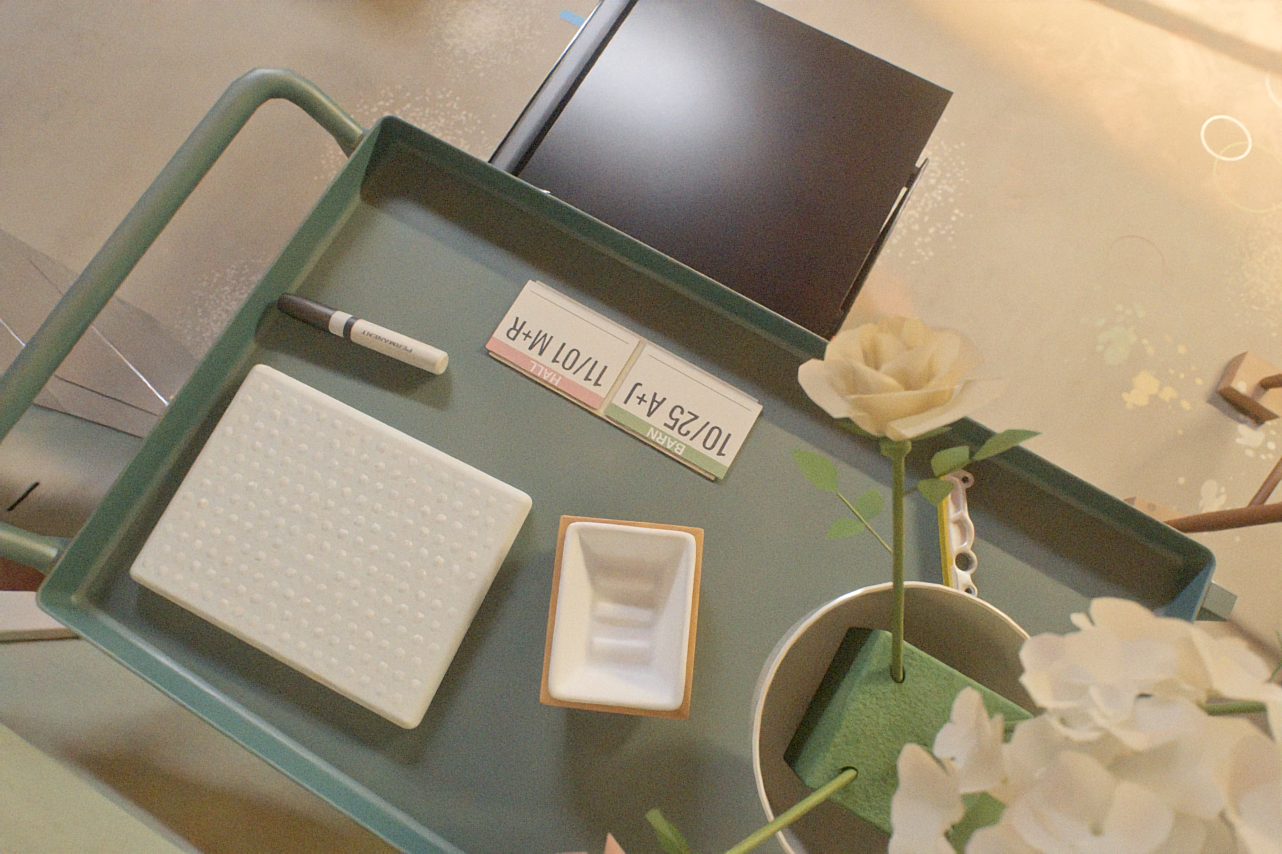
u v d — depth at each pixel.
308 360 0.552
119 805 0.497
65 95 1.516
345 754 0.494
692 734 0.497
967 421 0.511
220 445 0.521
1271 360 1.391
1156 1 1.560
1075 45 1.536
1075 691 0.190
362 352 0.553
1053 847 0.162
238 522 0.510
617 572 0.495
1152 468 1.347
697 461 0.533
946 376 0.283
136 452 0.505
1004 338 1.399
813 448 0.538
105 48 1.539
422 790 0.490
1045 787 0.168
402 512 0.511
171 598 0.501
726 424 0.538
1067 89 1.514
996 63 1.526
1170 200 1.461
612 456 0.537
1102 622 0.214
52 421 0.692
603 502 0.530
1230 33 1.544
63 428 0.709
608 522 0.490
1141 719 0.181
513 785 0.490
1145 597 0.515
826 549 0.523
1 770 0.463
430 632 0.495
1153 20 1.550
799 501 0.530
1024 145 1.486
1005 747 0.213
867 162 0.911
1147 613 0.204
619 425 0.540
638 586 0.494
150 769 0.556
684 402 0.542
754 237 0.889
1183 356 1.392
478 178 0.579
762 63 0.940
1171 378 1.383
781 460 0.536
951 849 0.212
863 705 0.369
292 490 0.514
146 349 1.132
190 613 0.514
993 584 0.517
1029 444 1.356
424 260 0.569
